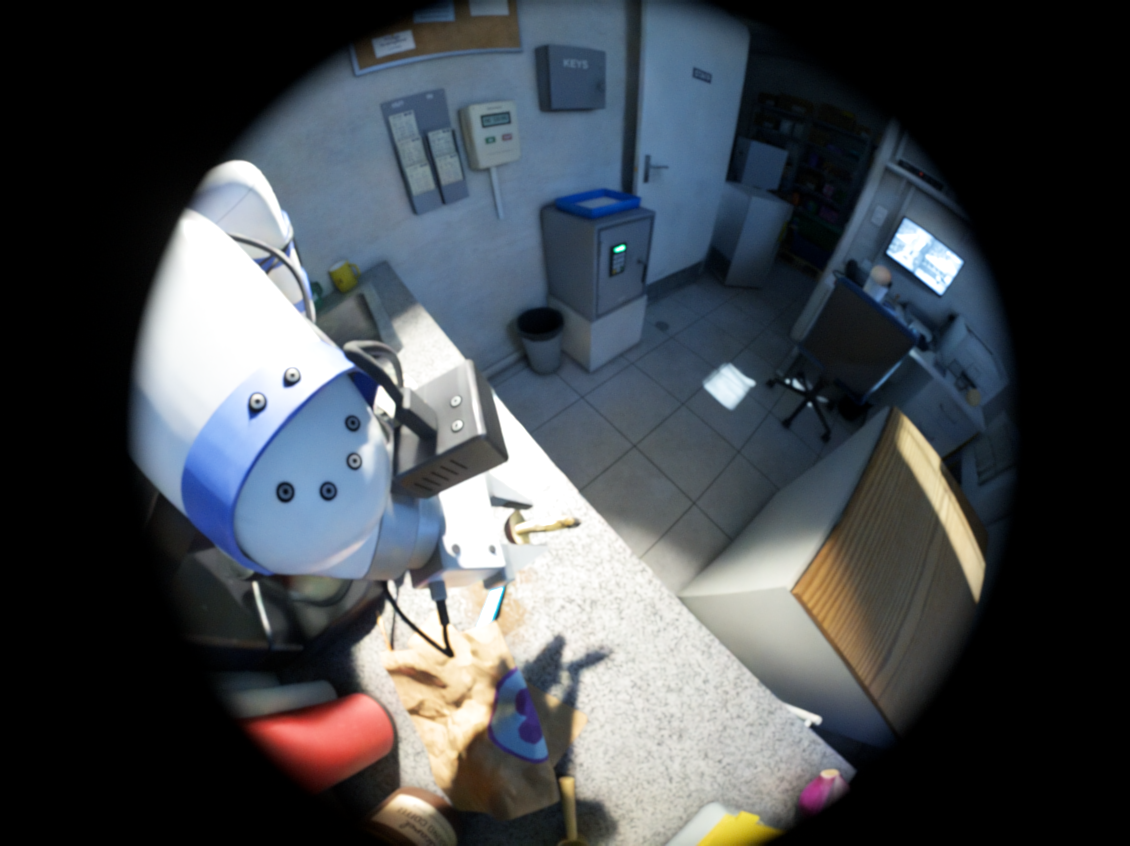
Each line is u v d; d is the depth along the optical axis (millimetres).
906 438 534
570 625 303
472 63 493
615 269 1217
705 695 245
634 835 144
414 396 89
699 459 1392
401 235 855
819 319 994
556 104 721
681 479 1341
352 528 70
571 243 1150
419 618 302
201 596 126
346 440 71
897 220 784
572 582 331
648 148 1052
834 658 336
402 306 667
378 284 763
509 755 197
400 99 477
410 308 656
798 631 420
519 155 821
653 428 1496
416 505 128
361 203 669
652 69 690
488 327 1470
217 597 147
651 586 324
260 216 112
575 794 184
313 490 59
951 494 424
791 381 1659
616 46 622
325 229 641
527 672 273
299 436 58
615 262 1182
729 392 1613
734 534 1184
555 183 1090
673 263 1906
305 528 57
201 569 145
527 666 277
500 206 1016
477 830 145
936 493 436
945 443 811
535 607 315
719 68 765
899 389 1135
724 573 821
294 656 220
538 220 1195
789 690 529
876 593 355
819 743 174
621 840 140
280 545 52
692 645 281
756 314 2046
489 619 294
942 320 837
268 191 109
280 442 53
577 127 910
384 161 615
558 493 393
